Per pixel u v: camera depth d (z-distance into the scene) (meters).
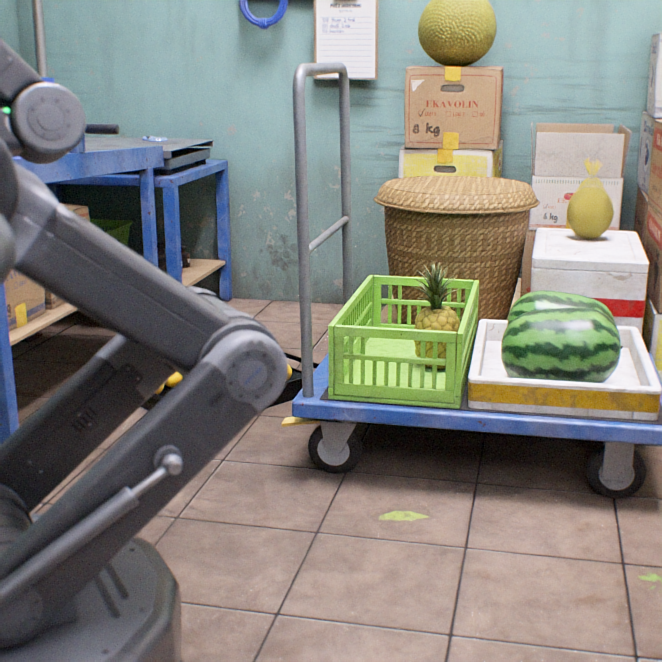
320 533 1.920
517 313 2.259
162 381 1.385
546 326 2.032
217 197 3.602
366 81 3.424
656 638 1.561
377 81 3.416
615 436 1.958
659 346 2.615
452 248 2.578
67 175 2.459
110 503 1.089
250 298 3.749
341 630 1.590
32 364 2.960
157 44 3.551
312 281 3.675
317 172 3.554
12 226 1.063
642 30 3.181
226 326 1.168
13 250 0.900
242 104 3.544
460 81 2.932
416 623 1.609
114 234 3.500
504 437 2.394
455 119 2.965
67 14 3.594
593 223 2.696
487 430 2.015
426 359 2.022
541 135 2.916
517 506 2.027
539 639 1.562
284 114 3.521
